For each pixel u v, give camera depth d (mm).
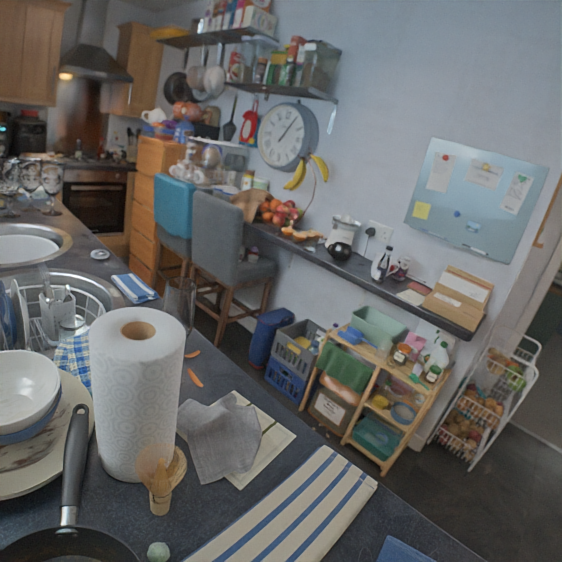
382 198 1702
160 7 2693
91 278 937
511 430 2039
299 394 1901
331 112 1815
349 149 1782
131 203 3064
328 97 1699
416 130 1516
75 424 428
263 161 2226
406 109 1528
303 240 1759
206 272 2076
